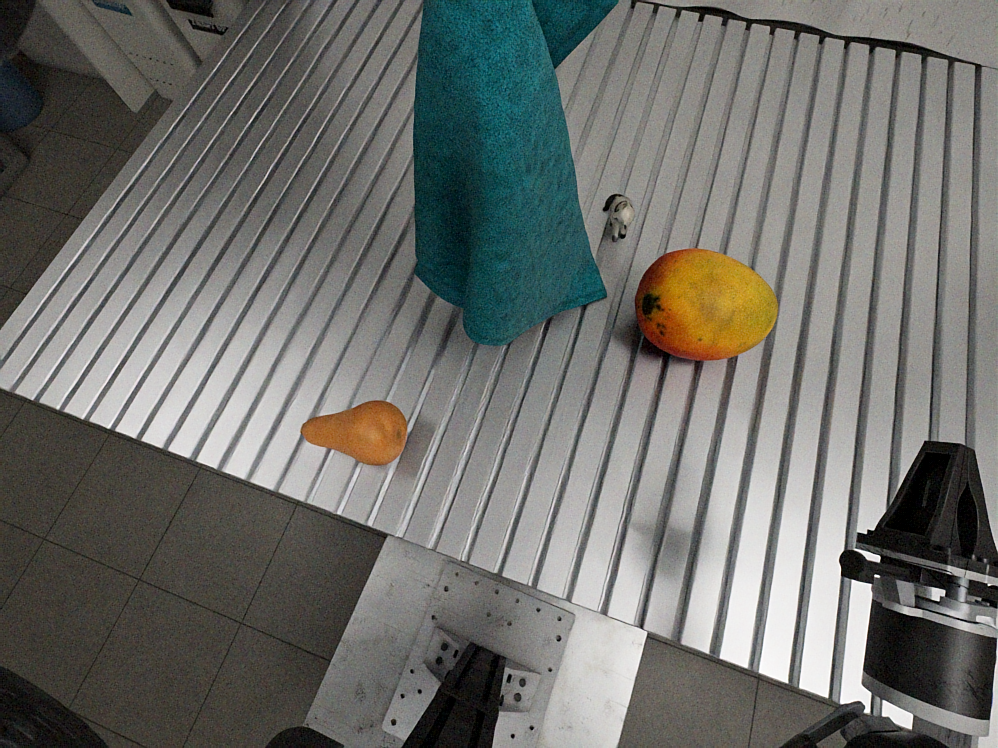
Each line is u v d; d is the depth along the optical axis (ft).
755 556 1.681
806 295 2.062
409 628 2.654
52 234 5.588
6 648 4.106
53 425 4.782
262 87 2.548
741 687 3.820
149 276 2.184
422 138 1.247
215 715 3.883
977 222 2.118
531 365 1.997
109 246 2.232
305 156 2.380
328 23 2.701
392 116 2.445
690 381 1.949
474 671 2.019
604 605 1.681
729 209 2.226
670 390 1.898
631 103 2.417
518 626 2.609
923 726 0.999
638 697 3.822
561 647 2.568
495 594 2.667
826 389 1.918
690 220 2.167
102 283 2.164
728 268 1.666
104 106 6.265
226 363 2.007
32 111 6.169
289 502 4.442
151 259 2.198
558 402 1.898
